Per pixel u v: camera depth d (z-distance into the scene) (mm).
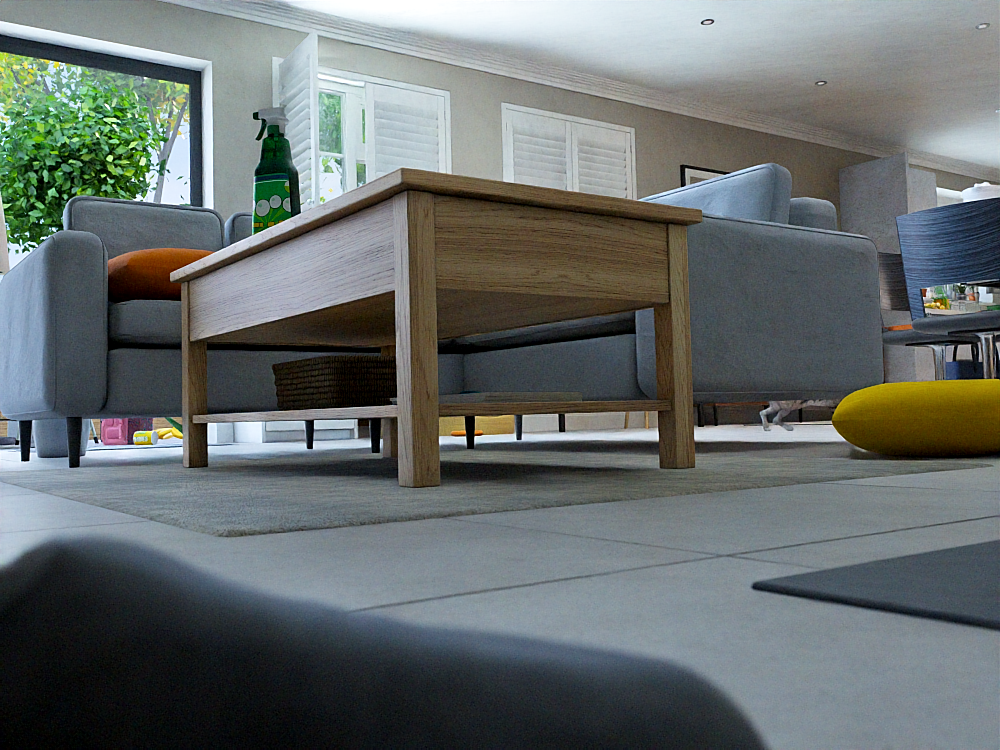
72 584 169
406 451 1388
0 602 164
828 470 1529
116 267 2626
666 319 1689
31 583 169
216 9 5427
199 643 164
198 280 2174
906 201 8036
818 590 522
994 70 6963
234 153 5448
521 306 1708
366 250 1507
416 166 6144
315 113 5140
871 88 7278
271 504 1160
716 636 442
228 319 2012
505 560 692
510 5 5640
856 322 2767
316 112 5143
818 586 533
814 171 8381
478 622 485
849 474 1425
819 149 8438
